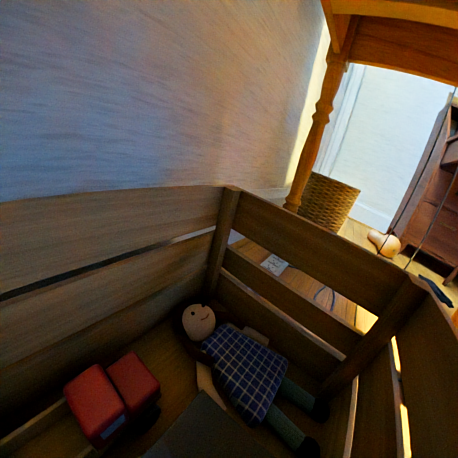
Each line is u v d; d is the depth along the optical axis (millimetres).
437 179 899
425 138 1202
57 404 125
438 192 907
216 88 309
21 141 141
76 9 125
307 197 721
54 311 140
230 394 208
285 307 277
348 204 659
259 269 293
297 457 173
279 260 539
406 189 1370
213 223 298
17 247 102
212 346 248
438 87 1053
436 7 171
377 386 154
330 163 1596
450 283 928
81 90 165
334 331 236
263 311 304
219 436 140
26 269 111
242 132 421
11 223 94
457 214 854
